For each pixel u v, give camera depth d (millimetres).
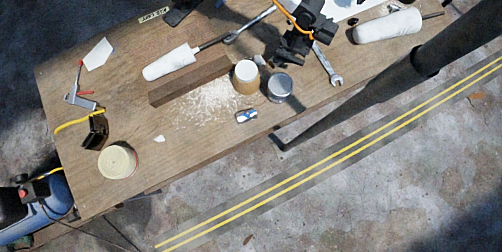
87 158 849
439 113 1733
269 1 973
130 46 930
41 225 1170
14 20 1833
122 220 1568
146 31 942
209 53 910
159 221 1572
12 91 1719
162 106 888
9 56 1772
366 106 507
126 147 834
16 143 1647
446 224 1588
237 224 1574
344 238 1568
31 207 1080
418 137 1698
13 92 1718
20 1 1868
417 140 1694
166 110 885
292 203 1607
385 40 950
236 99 894
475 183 1641
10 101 1704
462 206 1611
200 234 1555
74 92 868
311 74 918
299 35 728
